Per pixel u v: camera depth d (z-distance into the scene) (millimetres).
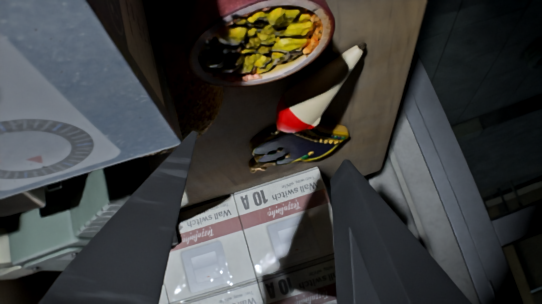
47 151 130
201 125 212
